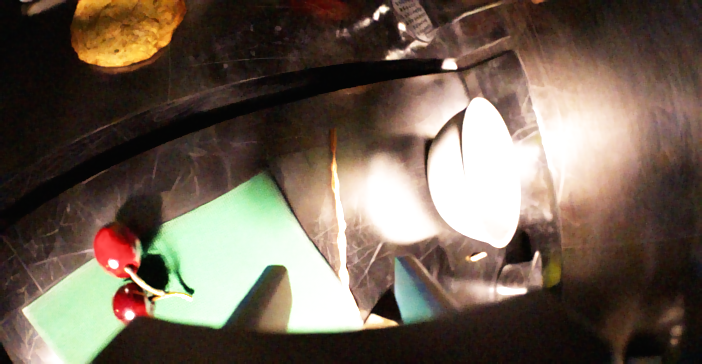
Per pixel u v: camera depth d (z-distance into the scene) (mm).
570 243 359
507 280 341
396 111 248
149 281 102
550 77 297
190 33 130
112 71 96
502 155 295
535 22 274
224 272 131
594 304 338
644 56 167
